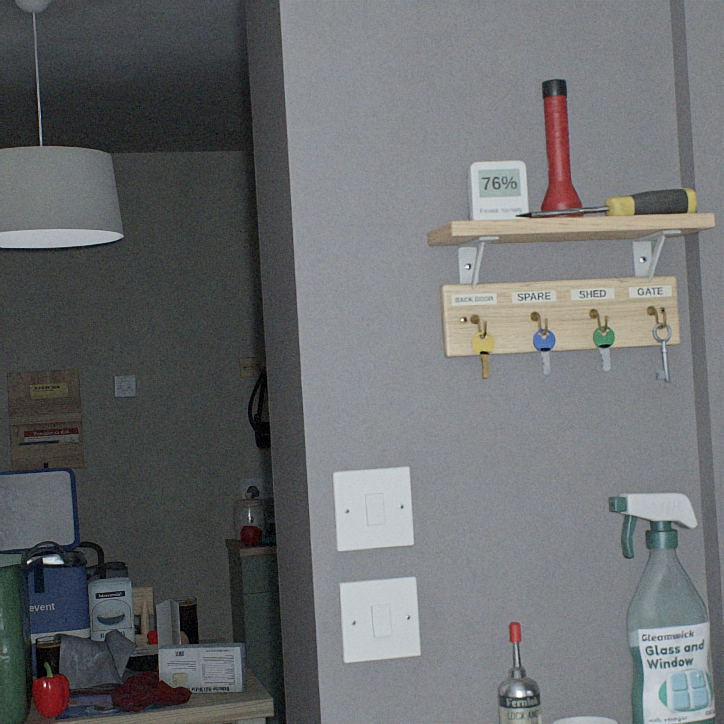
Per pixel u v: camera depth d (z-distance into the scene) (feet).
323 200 4.906
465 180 5.030
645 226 4.849
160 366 18.376
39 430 17.948
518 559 5.027
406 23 4.999
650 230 4.888
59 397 17.863
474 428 5.006
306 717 5.127
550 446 5.070
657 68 5.220
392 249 4.958
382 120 4.966
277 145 5.091
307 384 4.870
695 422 5.206
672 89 5.231
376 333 4.934
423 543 4.947
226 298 18.610
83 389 18.136
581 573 5.081
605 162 5.159
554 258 5.099
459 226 4.692
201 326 18.520
